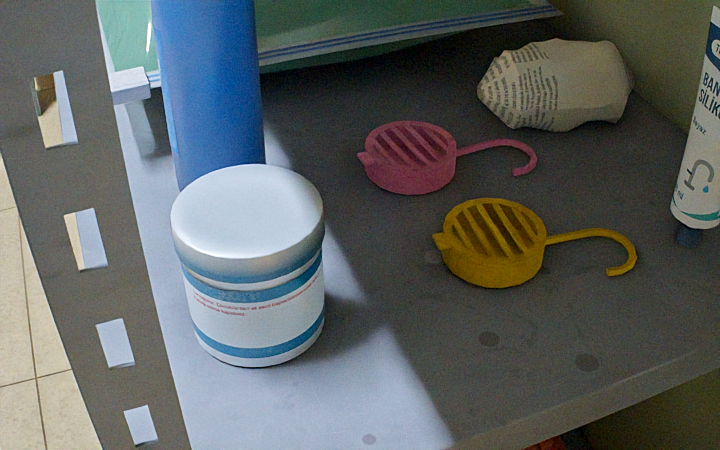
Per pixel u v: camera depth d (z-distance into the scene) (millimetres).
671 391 780
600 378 459
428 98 704
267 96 709
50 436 1141
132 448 330
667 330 487
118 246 267
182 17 463
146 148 648
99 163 246
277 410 445
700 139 498
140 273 277
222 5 463
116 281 276
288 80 731
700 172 503
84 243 557
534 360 472
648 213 579
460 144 648
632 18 705
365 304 510
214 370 468
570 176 614
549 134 660
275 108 693
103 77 229
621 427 887
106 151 244
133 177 617
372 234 563
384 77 733
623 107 649
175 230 430
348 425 437
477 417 440
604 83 641
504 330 491
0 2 204
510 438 445
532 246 516
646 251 546
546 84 631
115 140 243
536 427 449
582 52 641
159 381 312
